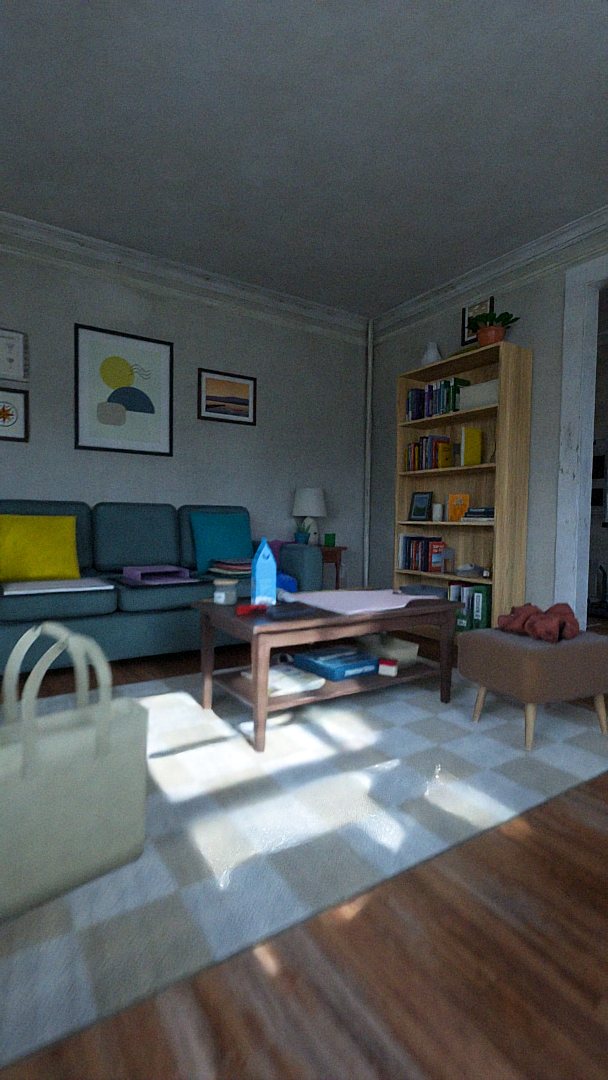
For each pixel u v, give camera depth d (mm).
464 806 1398
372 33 1748
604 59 1833
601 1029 794
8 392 2909
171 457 3443
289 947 937
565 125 2140
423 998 841
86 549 2871
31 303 2960
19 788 974
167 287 3380
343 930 977
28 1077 714
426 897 1066
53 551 2594
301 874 1121
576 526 2885
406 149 2292
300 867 1143
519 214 2763
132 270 3255
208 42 1790
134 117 2131
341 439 4203
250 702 1784
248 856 1178
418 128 2168
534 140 2227
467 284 3482
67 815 1039
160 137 2241
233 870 1130
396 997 842
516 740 1825
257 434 3785
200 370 3508
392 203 2684
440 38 1762
